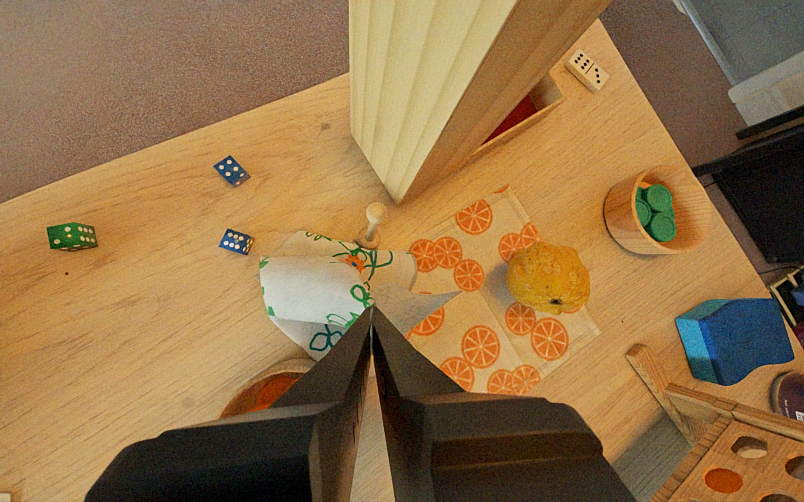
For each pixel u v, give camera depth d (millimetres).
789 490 183
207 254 238
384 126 197
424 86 134
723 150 1387
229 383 229
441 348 263
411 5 114
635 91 347
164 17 988
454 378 261
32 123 877
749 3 1562
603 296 303
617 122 336
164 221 235
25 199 220
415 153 178
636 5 1403
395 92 160
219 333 232
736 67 1476
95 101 915
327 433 54
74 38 927
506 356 273
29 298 213
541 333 283
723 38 1485
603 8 123
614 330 300
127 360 219
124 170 235
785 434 211
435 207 281
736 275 339
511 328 278
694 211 309
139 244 230
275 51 1044
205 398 225
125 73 942
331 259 187
